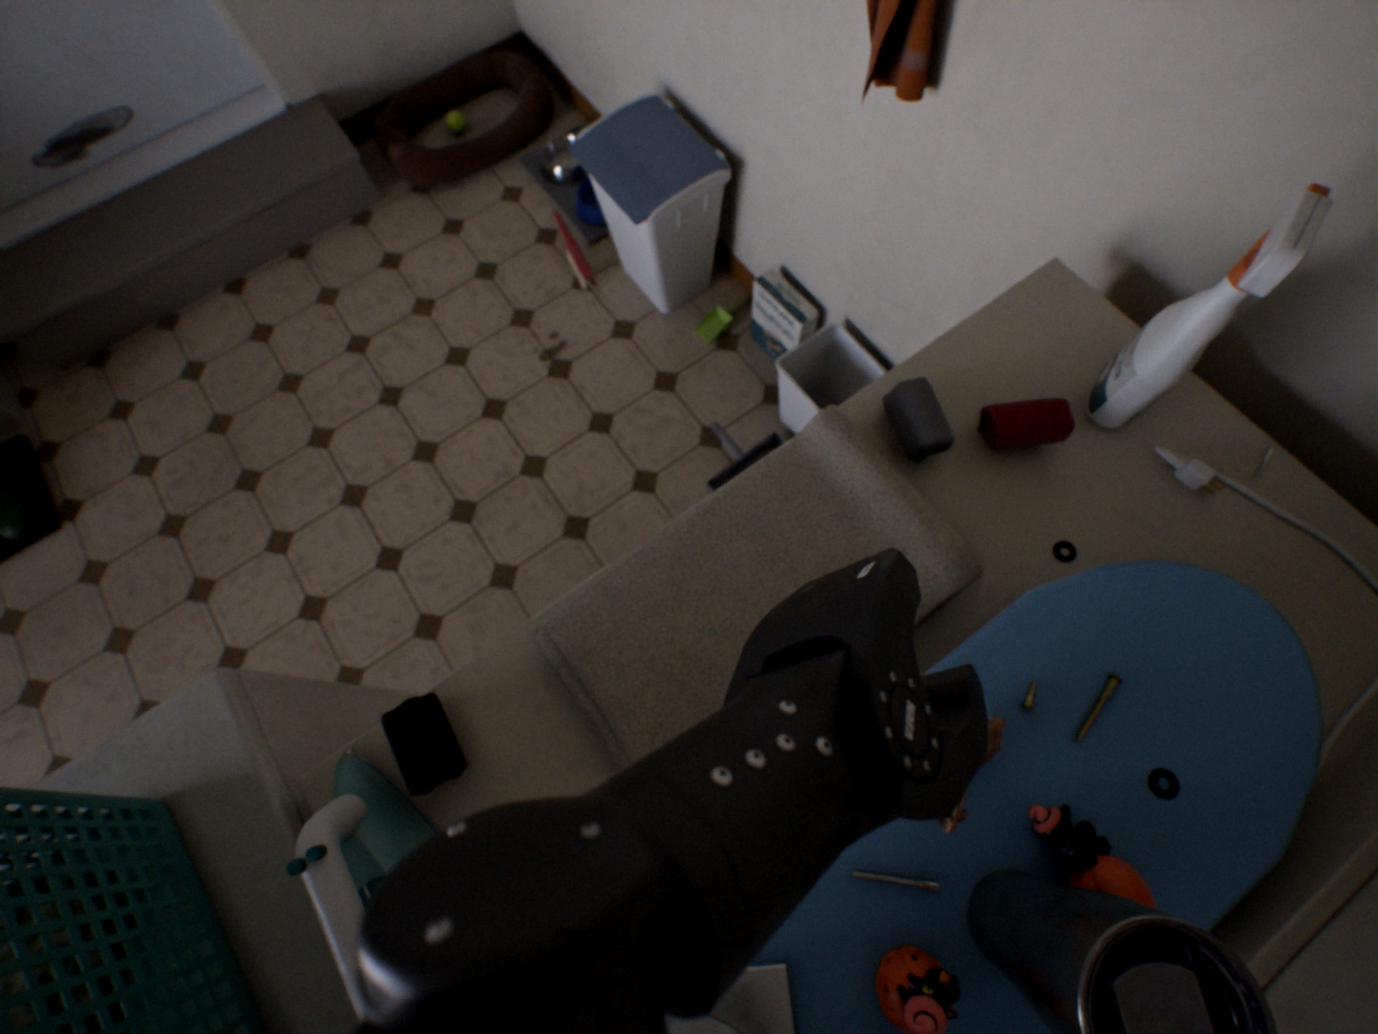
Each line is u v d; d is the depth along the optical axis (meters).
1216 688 0.575
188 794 0.655
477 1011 0.118
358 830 0.573
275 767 0.679
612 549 1.684
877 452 0.694
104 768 0.667
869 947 0.518
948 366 0.796
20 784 1.541
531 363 1.893
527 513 1.729
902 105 1.054
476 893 0.135
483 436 1.815
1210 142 0.722
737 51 1.329
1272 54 0.635
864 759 0.228
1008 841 0.540
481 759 0.659
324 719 0.823
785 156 1.400
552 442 1.800
